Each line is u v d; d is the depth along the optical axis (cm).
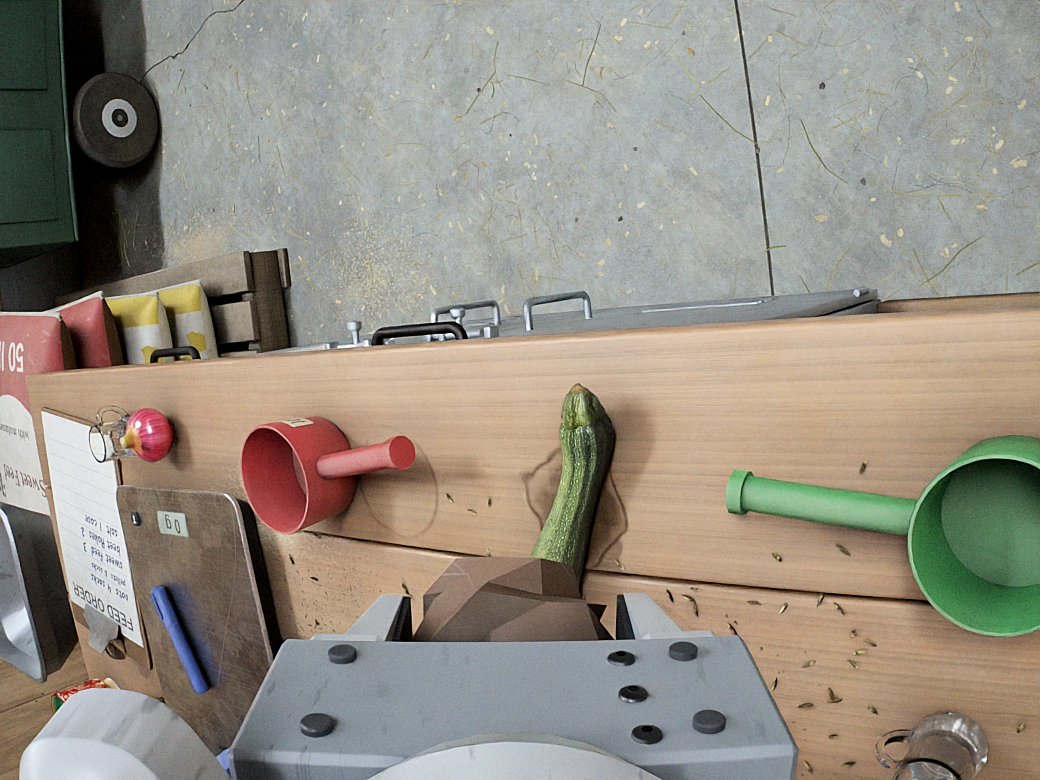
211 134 227.5
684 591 56.4
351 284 202.6
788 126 136.5
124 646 108.6
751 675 17.2
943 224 124.5
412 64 181.1
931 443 45.4
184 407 88.8
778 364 50.1
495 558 23.9
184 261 244.0
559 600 23.4
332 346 116.5
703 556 55.1
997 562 43.6
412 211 187.6
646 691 16.6
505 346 61.9
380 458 63.6
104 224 271.2
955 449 44.6
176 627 90.7
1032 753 43.8
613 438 56.4
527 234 170.7
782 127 137.1
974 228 121.8
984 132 118.2
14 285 266.2
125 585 104.4
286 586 83.0
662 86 148.4
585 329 106.9
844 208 133.4
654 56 148.2
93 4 260.1
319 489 69.8
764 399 51.0
